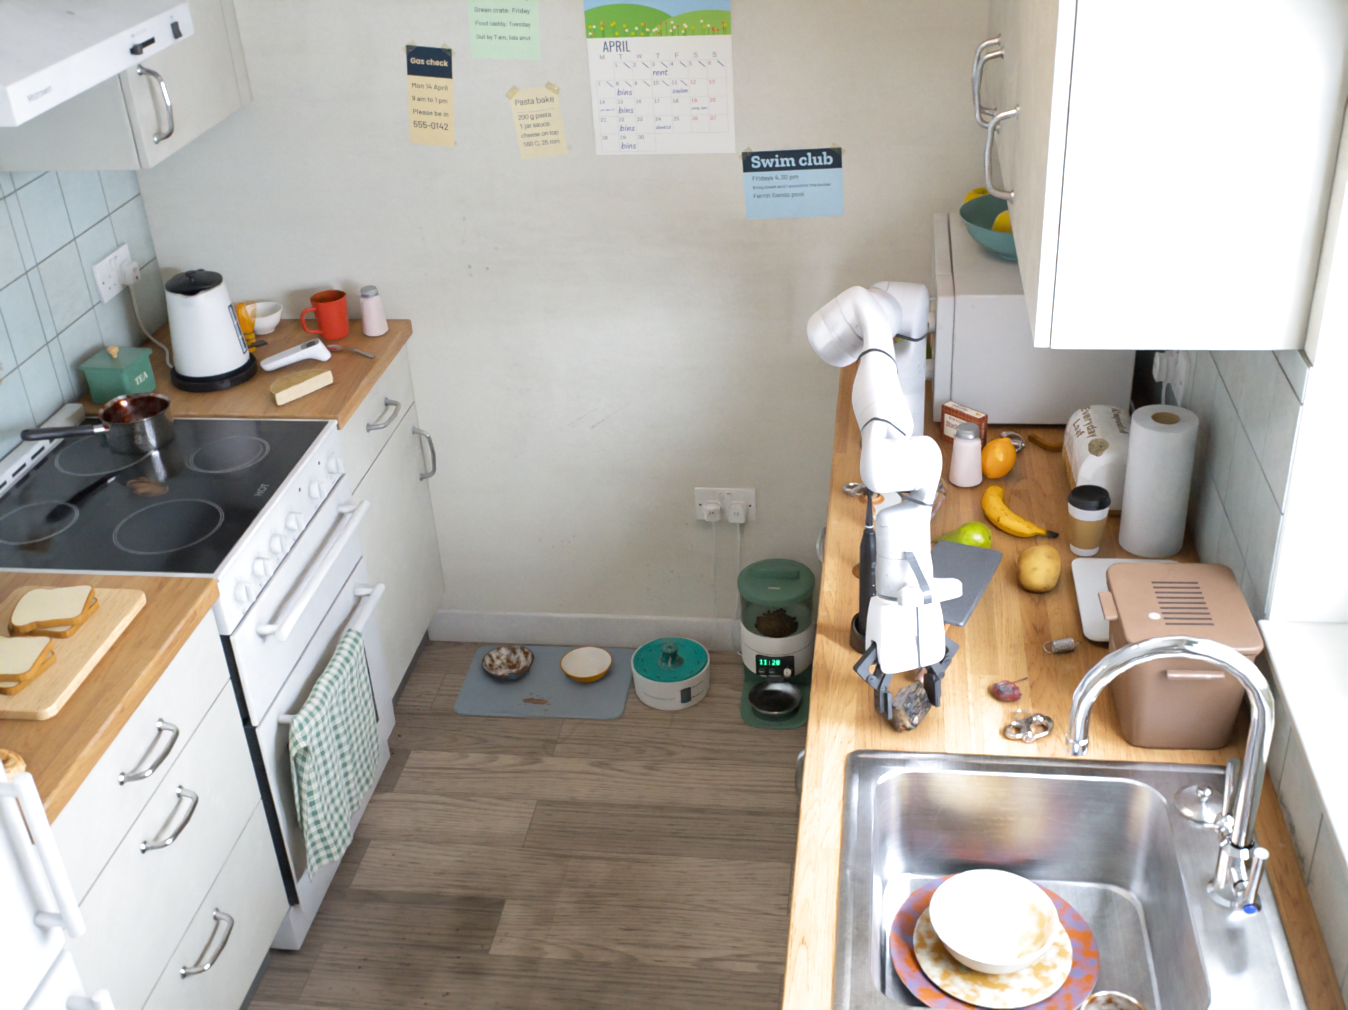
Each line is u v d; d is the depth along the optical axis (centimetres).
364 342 323.6
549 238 320.1
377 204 321.7
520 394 340.7
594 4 293.1
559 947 285.0
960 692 202.4
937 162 300.1
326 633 287.6
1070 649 208.5
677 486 347.4
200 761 240.3
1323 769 162.7
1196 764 186.2
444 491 357.2
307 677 278.5
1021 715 197.3
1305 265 169.7
